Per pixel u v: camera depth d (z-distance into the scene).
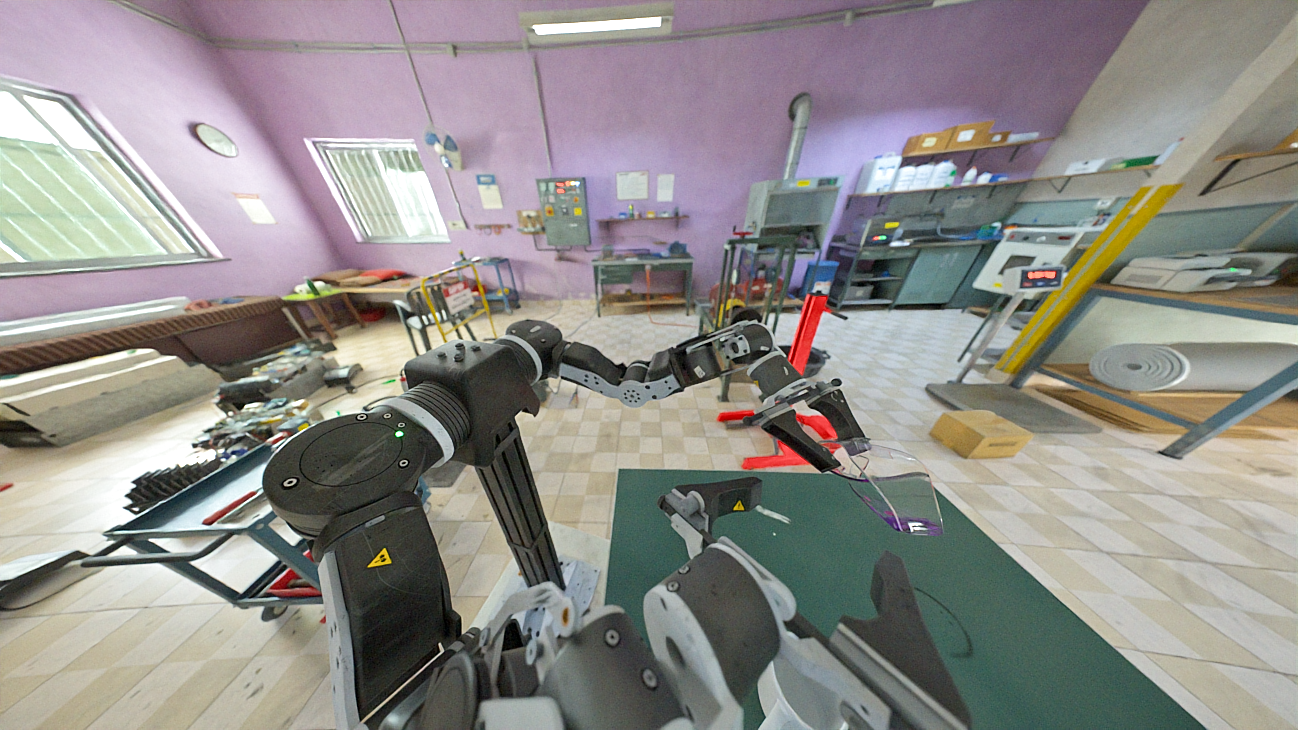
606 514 1.453
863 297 3.929
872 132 3.458
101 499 1.708
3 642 1.202
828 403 0.381
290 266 3.843
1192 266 1.717
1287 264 1.676
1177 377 1.763
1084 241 2.827
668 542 0.575
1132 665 0.444
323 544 0.245
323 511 0.245
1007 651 0.447
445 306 2.801
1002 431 1.652
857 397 2.254
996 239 3.405
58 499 1.729
